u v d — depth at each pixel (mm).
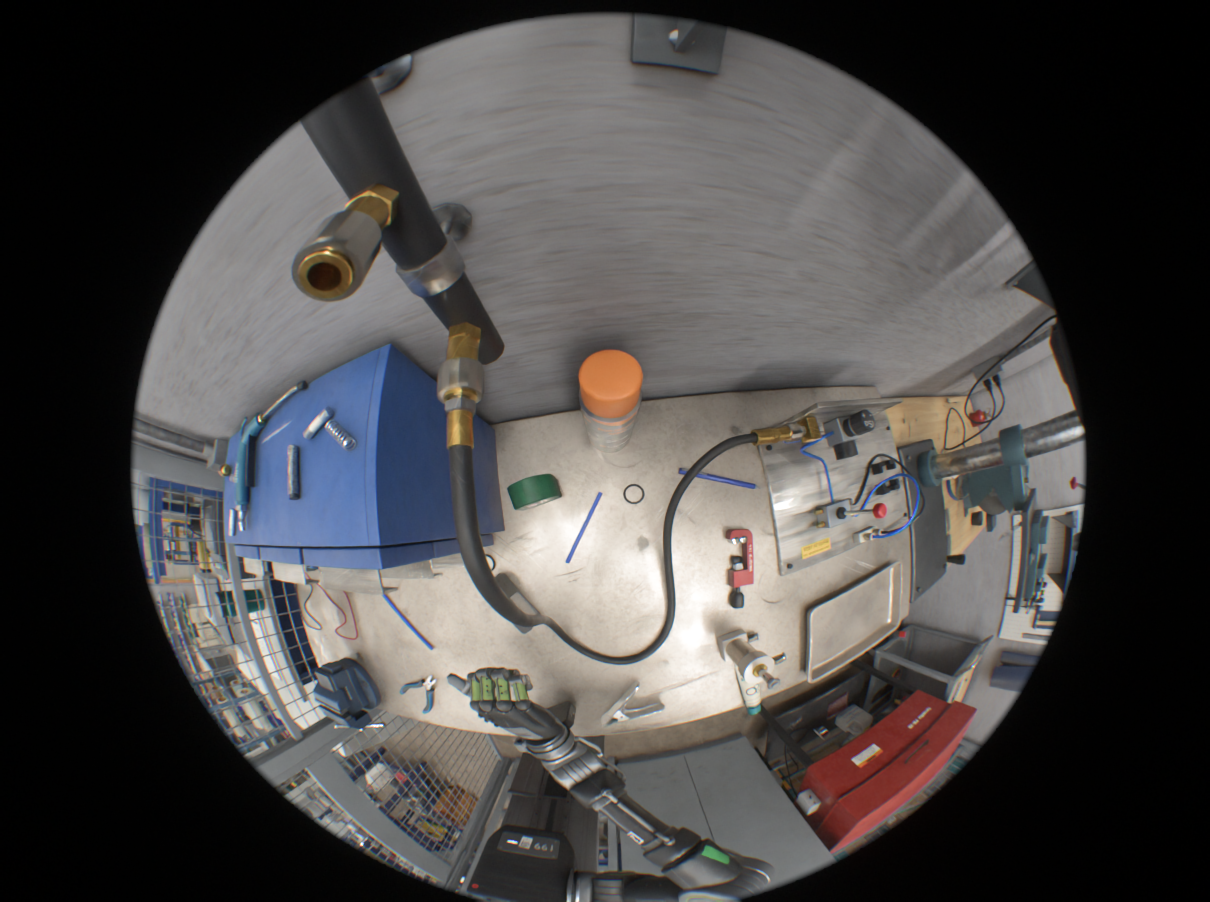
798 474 424
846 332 272
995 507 322
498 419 445
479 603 393
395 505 178
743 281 198
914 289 153
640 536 416
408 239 71
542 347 274
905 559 397
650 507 424
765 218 125
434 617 385
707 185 104
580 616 392
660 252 166
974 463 296
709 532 417
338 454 162
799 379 436
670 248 162
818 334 283
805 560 396
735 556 399
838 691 922
